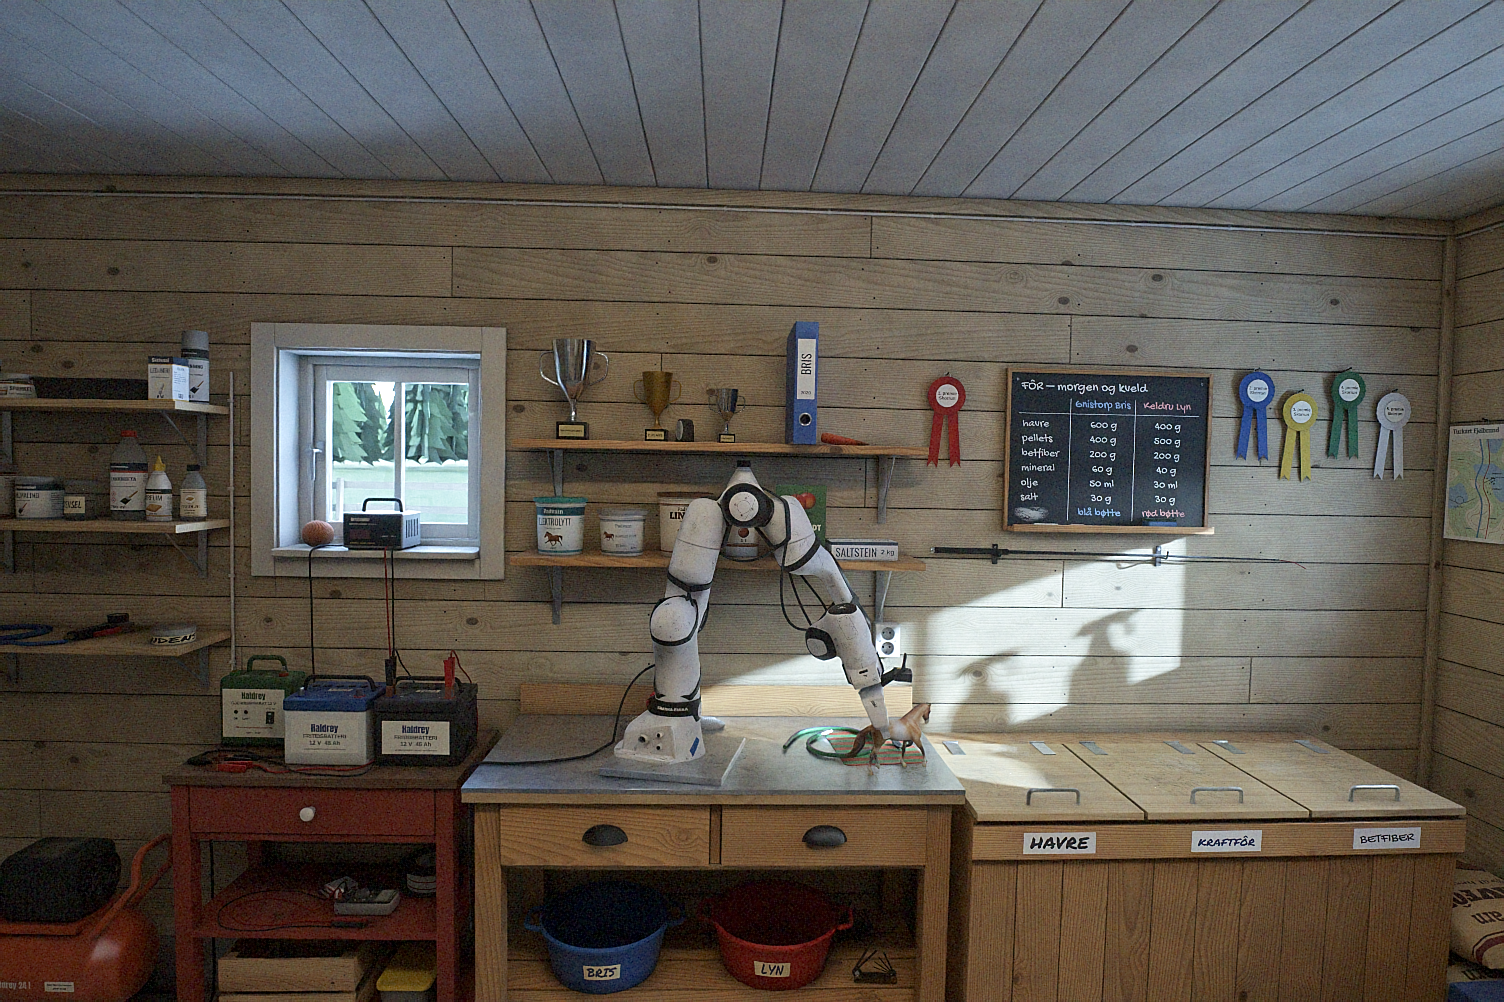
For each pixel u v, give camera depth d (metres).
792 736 2.176
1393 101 1.664
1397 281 2.431
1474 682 2.343
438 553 2.291
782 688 2.379
